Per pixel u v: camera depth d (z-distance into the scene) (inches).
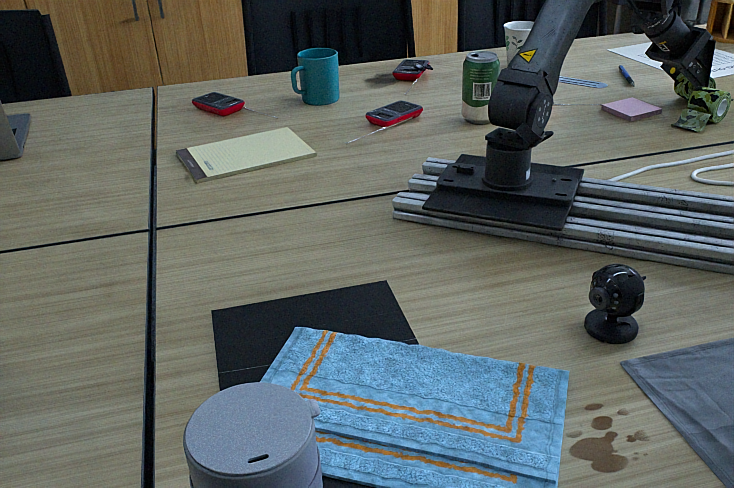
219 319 32.12
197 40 109.45
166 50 109.05
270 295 33.76
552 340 29.98
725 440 24.79
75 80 107.94
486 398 26.67
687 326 30.42
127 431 26.42
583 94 56.23
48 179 46.39
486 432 25.15
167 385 28.54
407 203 38.90
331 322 31.57
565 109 53.52
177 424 26.63
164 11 106.27
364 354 29.07
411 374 27.90
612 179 42.43
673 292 32.61
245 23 73.08
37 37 69.36
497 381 27.45
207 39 109.74
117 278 35.62
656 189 38.96
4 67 70.70
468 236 37.77
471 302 32.59
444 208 37.57
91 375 29.27
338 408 26.44
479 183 39.08
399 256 36.32
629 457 24.37
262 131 52.20
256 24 74.42
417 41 118.11
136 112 56.95
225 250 37.57
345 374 28.06
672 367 28.14
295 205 41.72
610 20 146.66
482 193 38.56
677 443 24.82
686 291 32.63
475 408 26.21
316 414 18.98
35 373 29.53
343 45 78.28
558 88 57.72
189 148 49.24
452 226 38.47
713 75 58.79
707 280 33.32
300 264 36.05
